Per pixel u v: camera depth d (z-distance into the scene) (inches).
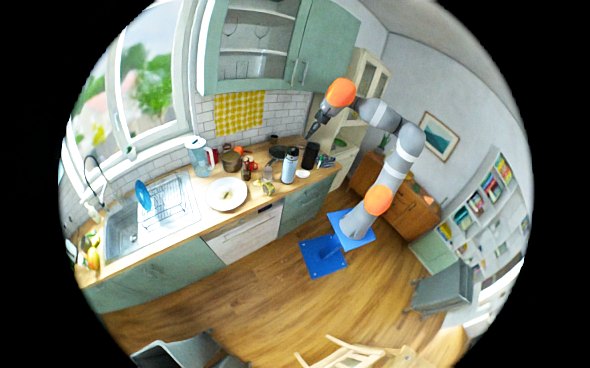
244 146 47.02
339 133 75.83
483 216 29.29
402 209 64.60
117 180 19.30
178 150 31.51
